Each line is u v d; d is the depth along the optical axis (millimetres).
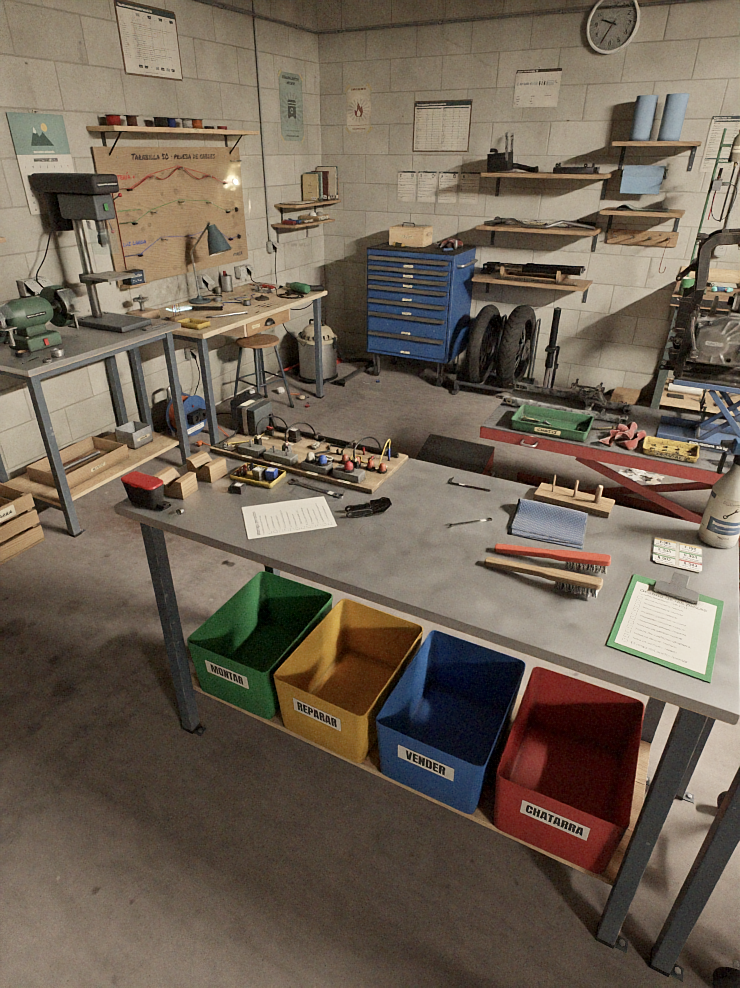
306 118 4627
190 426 3853
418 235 4532
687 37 3570
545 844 1441
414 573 1289
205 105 3731
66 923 1484
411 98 4410
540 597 1221
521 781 1614
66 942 1448
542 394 3111
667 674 1042
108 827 1694
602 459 2566
